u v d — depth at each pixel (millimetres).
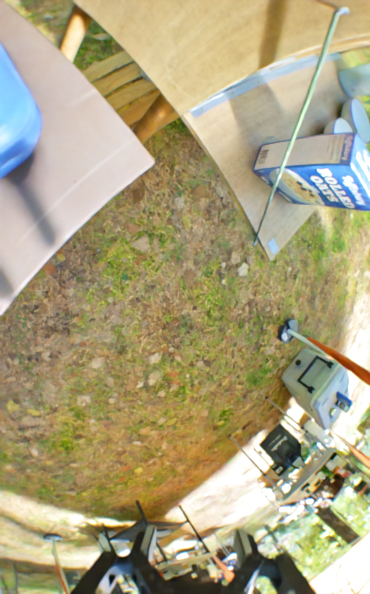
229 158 400
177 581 83
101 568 86
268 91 379
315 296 1879
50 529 1469
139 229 1076
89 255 1013
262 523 5006
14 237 179
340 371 1647
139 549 117
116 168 200
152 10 157
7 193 163
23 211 176
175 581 83
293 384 1887
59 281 986
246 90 360
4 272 184
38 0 354
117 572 94
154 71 276
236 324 1542
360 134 527
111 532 1838
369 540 1633
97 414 1295
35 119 110
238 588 70
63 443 1252
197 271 1285
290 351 1956
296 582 67
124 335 1217
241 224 1315
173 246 1178
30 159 162
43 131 157
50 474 1278
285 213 503
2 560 1348
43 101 145
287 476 1519
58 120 159
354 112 494
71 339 1093
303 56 274
